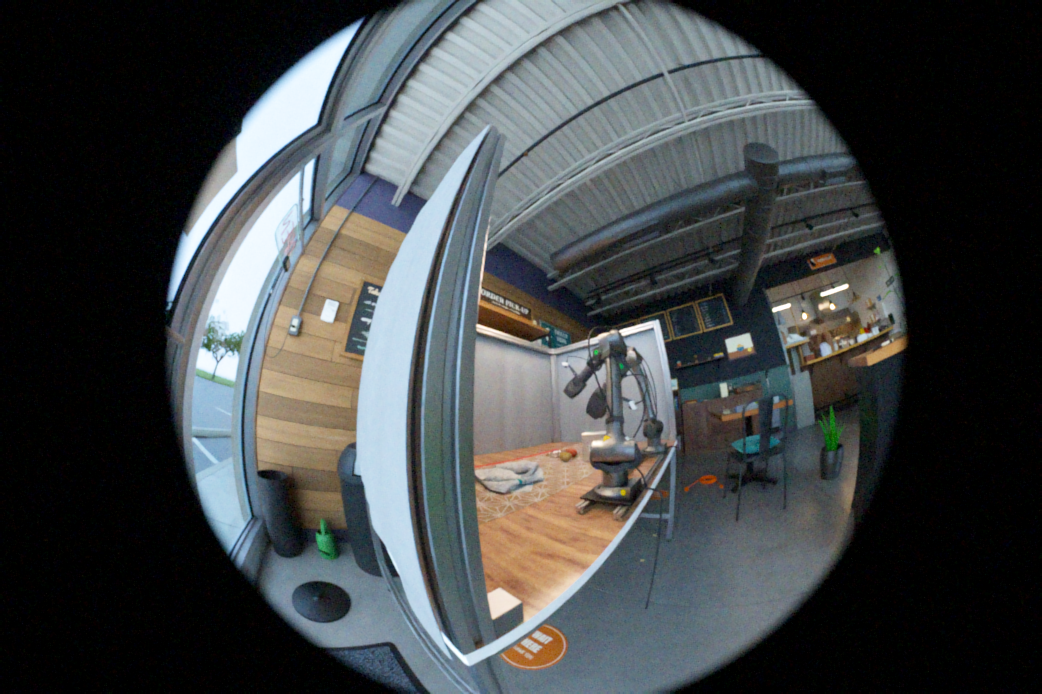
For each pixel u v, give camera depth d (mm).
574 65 580
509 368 1440
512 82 715
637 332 1359
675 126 818
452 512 114
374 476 234
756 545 386
